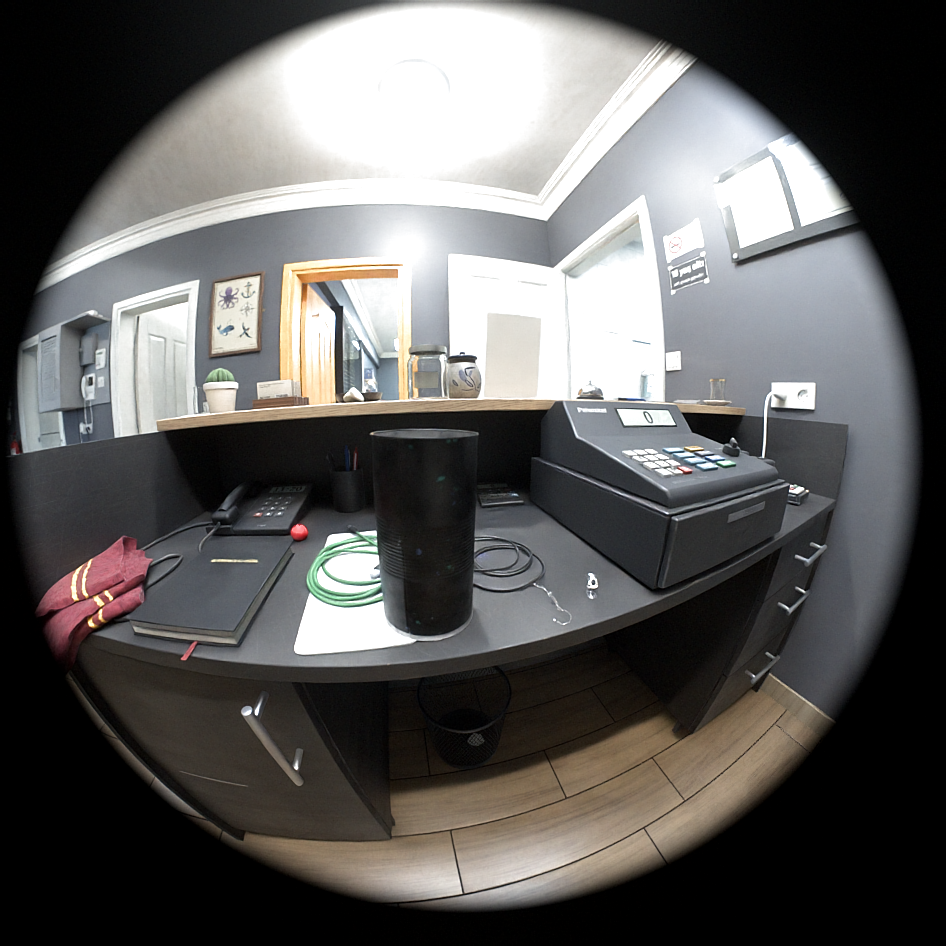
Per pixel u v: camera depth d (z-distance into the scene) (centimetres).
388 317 497.2
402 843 33.9
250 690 21.2
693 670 55.6
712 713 49.3
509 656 24.5
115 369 139.5
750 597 44.4
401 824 38.9
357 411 52.2
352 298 362.3
